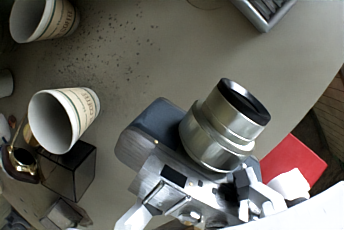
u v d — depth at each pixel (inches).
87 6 8.25
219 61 8.58
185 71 8.93
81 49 9.06
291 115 8.92
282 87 8.53
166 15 8.15
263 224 2.33
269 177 17.01
